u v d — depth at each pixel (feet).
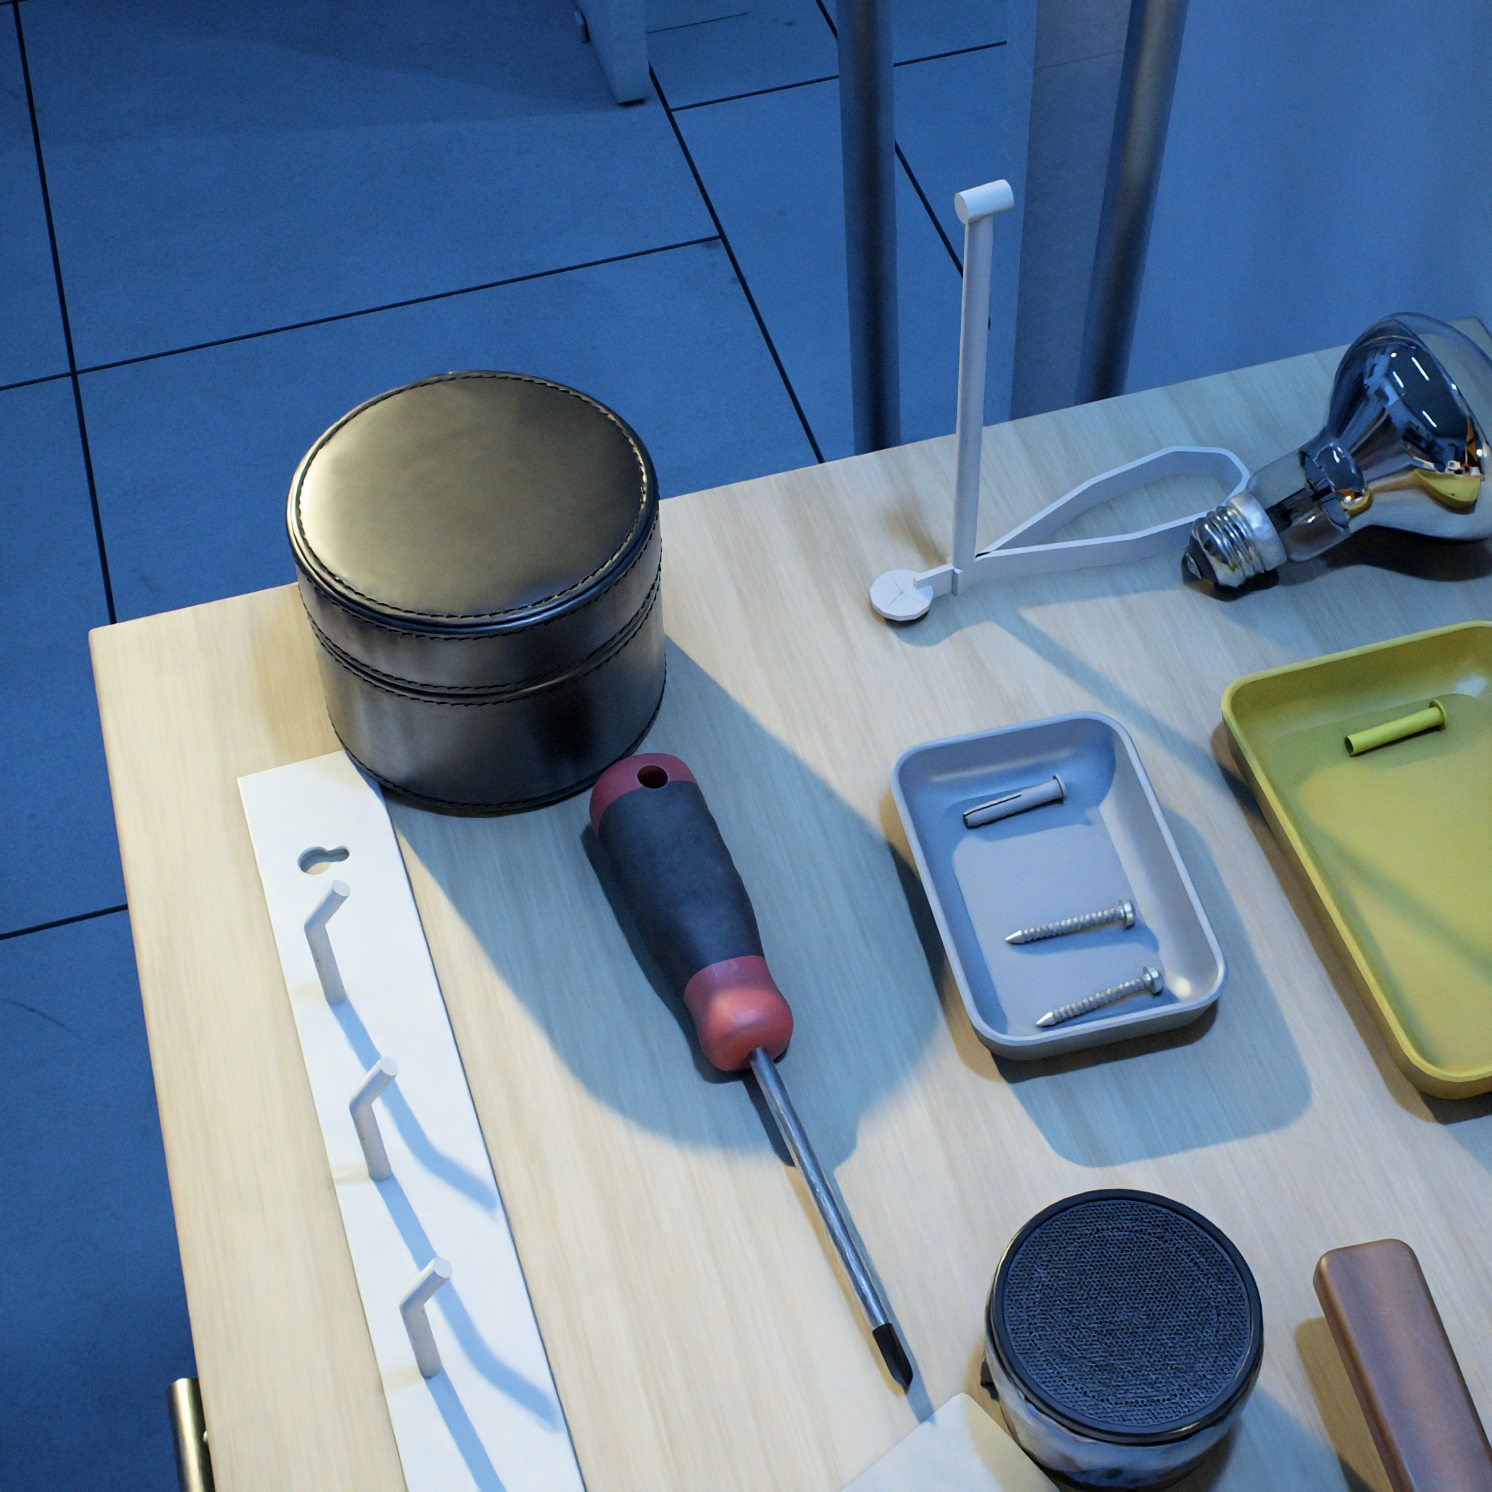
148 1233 5.257
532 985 2.289
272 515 6.634
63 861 5.907
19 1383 5.046
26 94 7.899
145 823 2.429
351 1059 2.233
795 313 7.085
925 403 6.824
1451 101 2.785
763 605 2.586
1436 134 2.838
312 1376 2.047
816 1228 2.118
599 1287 2.089
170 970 2.315
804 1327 2.059
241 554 6.544
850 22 3.100
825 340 7.006
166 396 6.954
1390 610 2.550
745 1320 2.065
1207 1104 2.182
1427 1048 2.196
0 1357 5.085
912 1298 2.073
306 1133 2.196
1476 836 2.344
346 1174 2.157
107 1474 4.914
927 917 2.323
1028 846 2.356
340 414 6.881
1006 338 4.112
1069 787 2.400
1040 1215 1.953
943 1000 2.262
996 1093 2.197
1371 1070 2.199
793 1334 2.056
